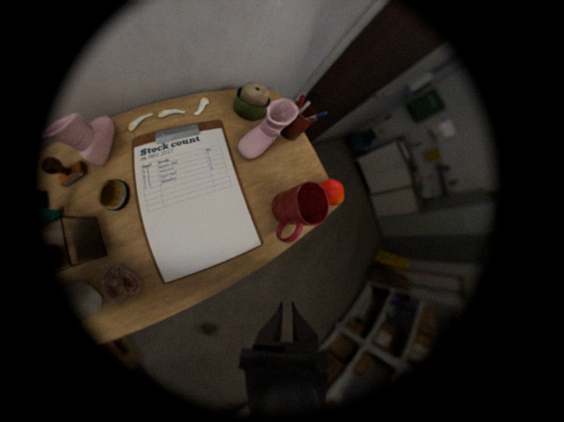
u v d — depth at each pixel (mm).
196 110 264
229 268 216
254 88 258
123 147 175
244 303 877
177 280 169
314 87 488
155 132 201
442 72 534
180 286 169
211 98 289
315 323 1058
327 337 1055
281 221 263
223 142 270
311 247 1289
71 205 102
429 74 488
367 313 1077
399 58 350
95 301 79
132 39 86
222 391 450
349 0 122
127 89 154
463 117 640
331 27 200
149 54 127
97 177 139
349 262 1489
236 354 671
